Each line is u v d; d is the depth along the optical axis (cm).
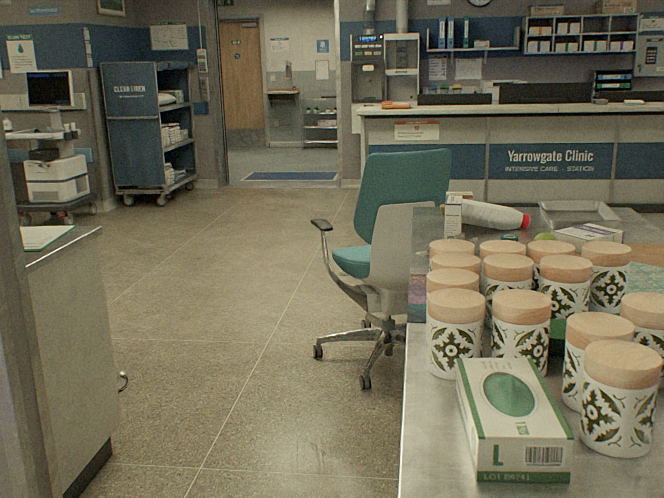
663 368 112.7
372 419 273.5
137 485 234.6
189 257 506.0
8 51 637.9
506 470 89.3
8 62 641.5
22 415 181.5
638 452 94.3
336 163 939.1
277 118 1106.0
